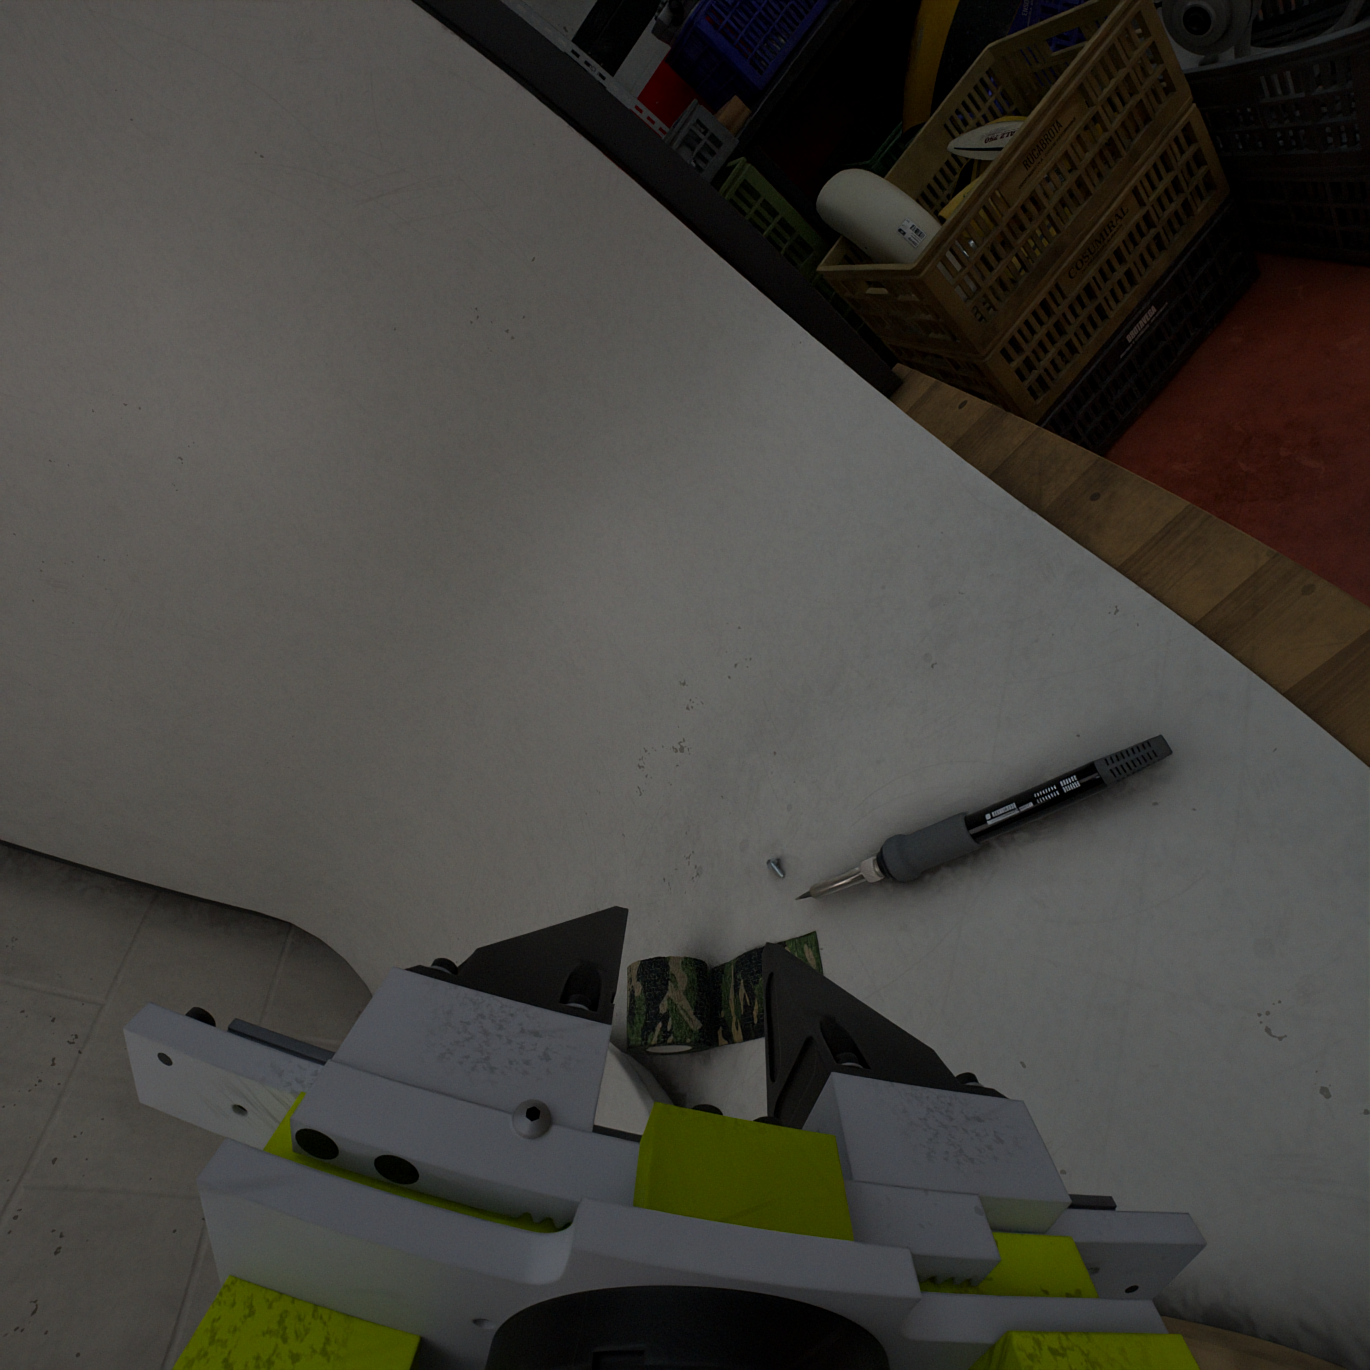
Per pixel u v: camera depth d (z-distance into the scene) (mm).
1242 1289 138
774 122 1544
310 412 417
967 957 260
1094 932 222
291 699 573
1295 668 202
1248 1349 126
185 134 296
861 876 310
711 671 481
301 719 590
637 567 503
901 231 1003
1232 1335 133
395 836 692
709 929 406
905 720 348
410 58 302
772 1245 62
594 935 140
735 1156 72
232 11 265
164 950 709
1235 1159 155
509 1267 61
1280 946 171
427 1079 81
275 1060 84
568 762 571
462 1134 74
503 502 489
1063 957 227
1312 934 165
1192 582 248
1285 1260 135
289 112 304
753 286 407
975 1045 239
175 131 294
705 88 1795
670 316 420
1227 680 218
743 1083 326
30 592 446
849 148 2117
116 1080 578
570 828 571
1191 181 861
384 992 93
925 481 383
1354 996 149
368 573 507
